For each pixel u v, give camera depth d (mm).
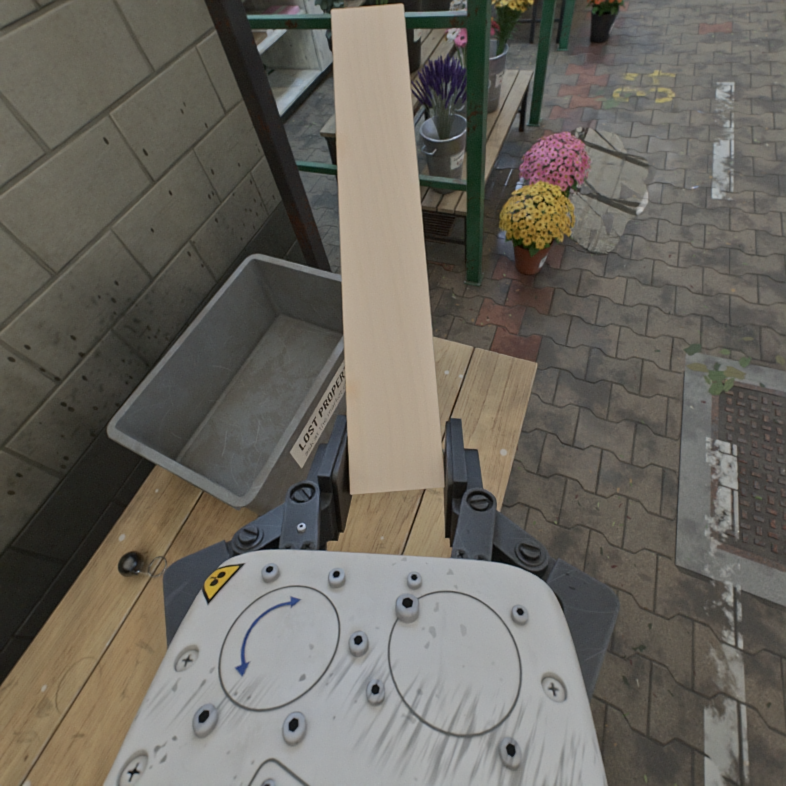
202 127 1413
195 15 1306
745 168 2128
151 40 1202
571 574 126
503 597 103
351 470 166
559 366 1677
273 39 2801
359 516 657
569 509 1383
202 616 101
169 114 1297
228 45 987
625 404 1550
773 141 2206
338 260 2213
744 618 1168
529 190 1696
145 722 84
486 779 73
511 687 85
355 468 166
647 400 1546
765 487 1334
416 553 615
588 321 1771
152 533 692
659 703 1099
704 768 1029
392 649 91
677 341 1657
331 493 154
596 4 2904
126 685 580
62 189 1083
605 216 2095
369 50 211
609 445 1477
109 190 1186
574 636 110
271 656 91
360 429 170
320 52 3233
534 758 76
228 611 102
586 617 114
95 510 1370
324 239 2324
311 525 134
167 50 1249
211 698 85
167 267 1413
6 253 1009
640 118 2496
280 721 80
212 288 1620
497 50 2038
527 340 1766
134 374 1390
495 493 644
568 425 1538
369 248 187
